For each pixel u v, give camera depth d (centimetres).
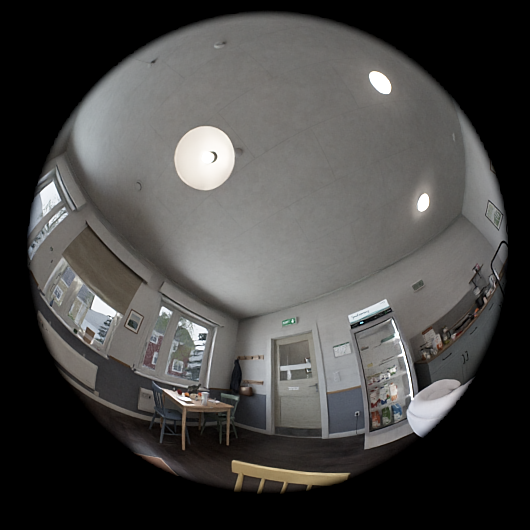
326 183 127.9
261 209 149.5
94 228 110.4
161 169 111.3
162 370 141.4
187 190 131.3
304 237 173.5
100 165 80.4
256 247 184.5
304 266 208.1
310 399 143.4
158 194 130.0
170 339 188.9
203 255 194.5
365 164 109.0
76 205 73.1
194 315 247.0
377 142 90.1
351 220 154.9
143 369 115.0
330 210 148.0
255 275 221.9
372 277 219.8
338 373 149.1
